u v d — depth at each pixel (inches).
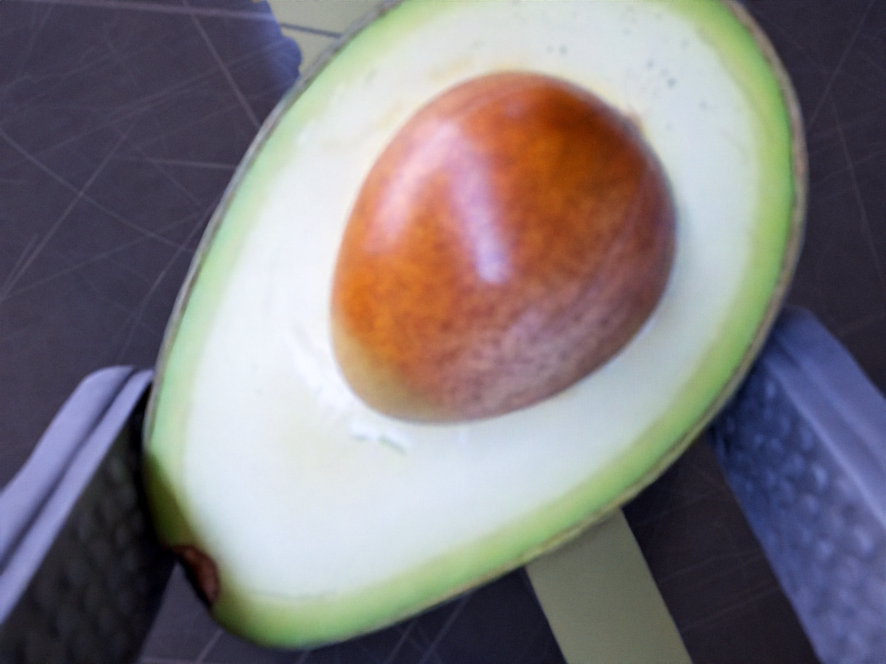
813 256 4.52
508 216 2.33
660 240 2.53
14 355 4.47
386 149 2.73
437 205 2.41
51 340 4.48
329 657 4.35
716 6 2.99
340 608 3.19
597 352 2.65
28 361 4.47
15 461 4.43
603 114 2.51
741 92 2.99
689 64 3.00
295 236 3.16
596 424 3.08
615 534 4.39
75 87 4.59
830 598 2.69
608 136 2.45
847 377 2.92
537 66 3.05
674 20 3.00
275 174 3.15
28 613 2.43
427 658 4.35
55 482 2.86
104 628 2.84
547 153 2.35
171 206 4.54
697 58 3.00
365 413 3.15
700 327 3.03
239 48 4.61
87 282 4.50
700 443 4.44
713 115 3.00
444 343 2.53
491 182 2.35
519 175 2.33
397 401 2.84
